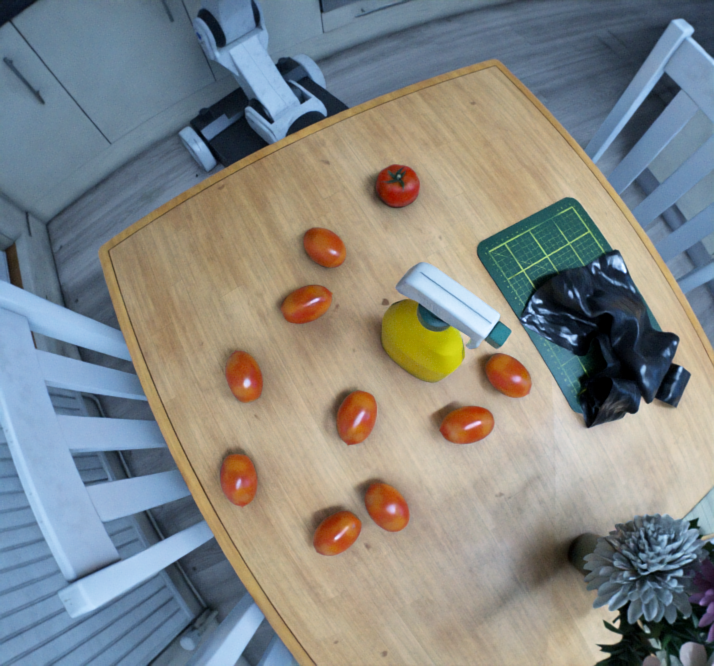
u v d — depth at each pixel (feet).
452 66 5.311
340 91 5.187
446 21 5.574
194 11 3.531
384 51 5.380
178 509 4.036
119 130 4.408
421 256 2.013
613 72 5.406
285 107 3.887
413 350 1.476
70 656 1.629
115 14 2.975
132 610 2.476
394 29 5.434
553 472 1.788
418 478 1.792
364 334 1.932
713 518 1.686
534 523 1.737
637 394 1.670
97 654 1.852
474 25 5.562
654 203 2.504
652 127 2.133
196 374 1.893
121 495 1.511
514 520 1.742
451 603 1.658
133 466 4.129
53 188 4.435
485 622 1.631
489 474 1.792
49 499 1.074
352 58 5.345
